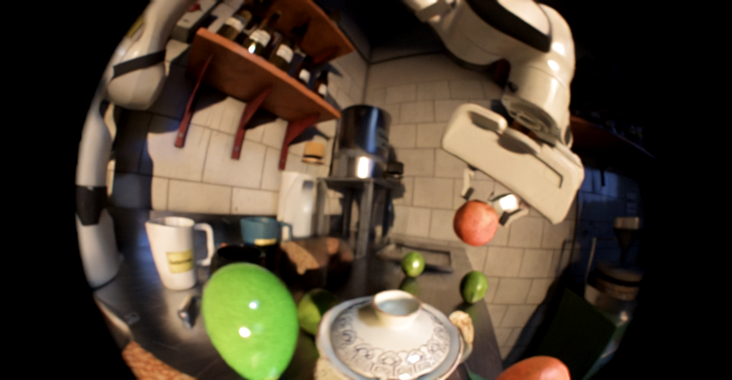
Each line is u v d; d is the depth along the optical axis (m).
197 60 0.135
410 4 0.133
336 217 0.830
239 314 0.069
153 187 0.159
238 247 0.230
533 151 0.122
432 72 0.775
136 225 0.105
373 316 0.089
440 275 0.361
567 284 0.343
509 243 0.564
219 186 0.340
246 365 0.052
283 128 0.518
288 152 0.556
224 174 0.351
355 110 0.543
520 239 0.538
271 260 0.310
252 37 0.193
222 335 0.055
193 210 0.270
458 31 0.113
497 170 0.159
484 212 0.176
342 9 0.610
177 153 0.213
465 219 0.190
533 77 0.082
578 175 0.086
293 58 0.471
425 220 0.765
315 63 0.519
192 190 0.266
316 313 0.137
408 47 0.853
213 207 0.326
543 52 0.055
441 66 0.748
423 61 0.802
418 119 0.809
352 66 0.828
